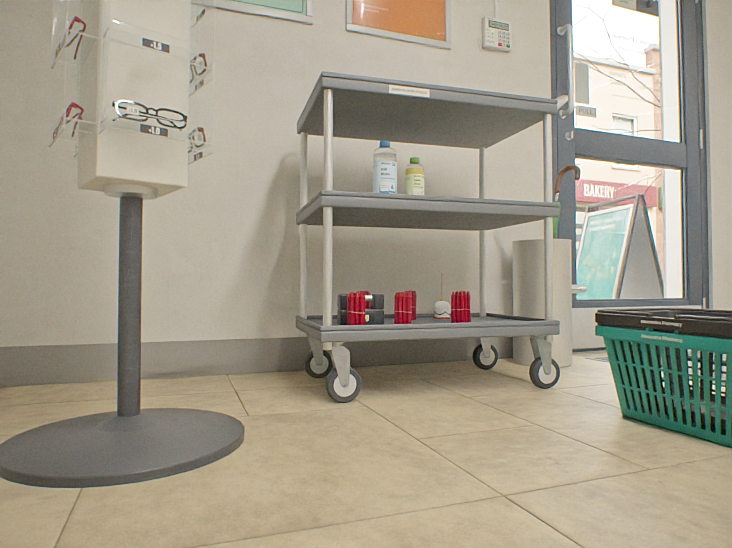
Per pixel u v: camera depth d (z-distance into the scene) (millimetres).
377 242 2035
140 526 678
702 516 705
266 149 1891
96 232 1688
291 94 1928
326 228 1371
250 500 765
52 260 1641
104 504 745
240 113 1861
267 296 1880
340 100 1466
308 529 675
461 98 1478
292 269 1914
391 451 992
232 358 1823
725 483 821
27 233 1618
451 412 1293
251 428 1147
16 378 1591
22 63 1623
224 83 1843
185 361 1768
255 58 1884
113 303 1701
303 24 1951
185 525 683
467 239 2178
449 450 998
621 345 1228
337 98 1450
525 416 1252
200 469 891
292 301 1911
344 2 2010
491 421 1208
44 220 1636
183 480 840
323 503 756
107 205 1702
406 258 2077
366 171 2026
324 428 1149
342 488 812
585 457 954
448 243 2146
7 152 1604
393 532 667
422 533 664
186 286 1783
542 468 898
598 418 1230
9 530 660
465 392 1530
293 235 1919
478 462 930
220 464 917
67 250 1657
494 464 920
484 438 1075
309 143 1948
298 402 1400
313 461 935
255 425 1171
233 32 1858
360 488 812
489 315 1942
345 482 836
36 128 1633
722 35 2776
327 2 1986
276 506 745
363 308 1435
